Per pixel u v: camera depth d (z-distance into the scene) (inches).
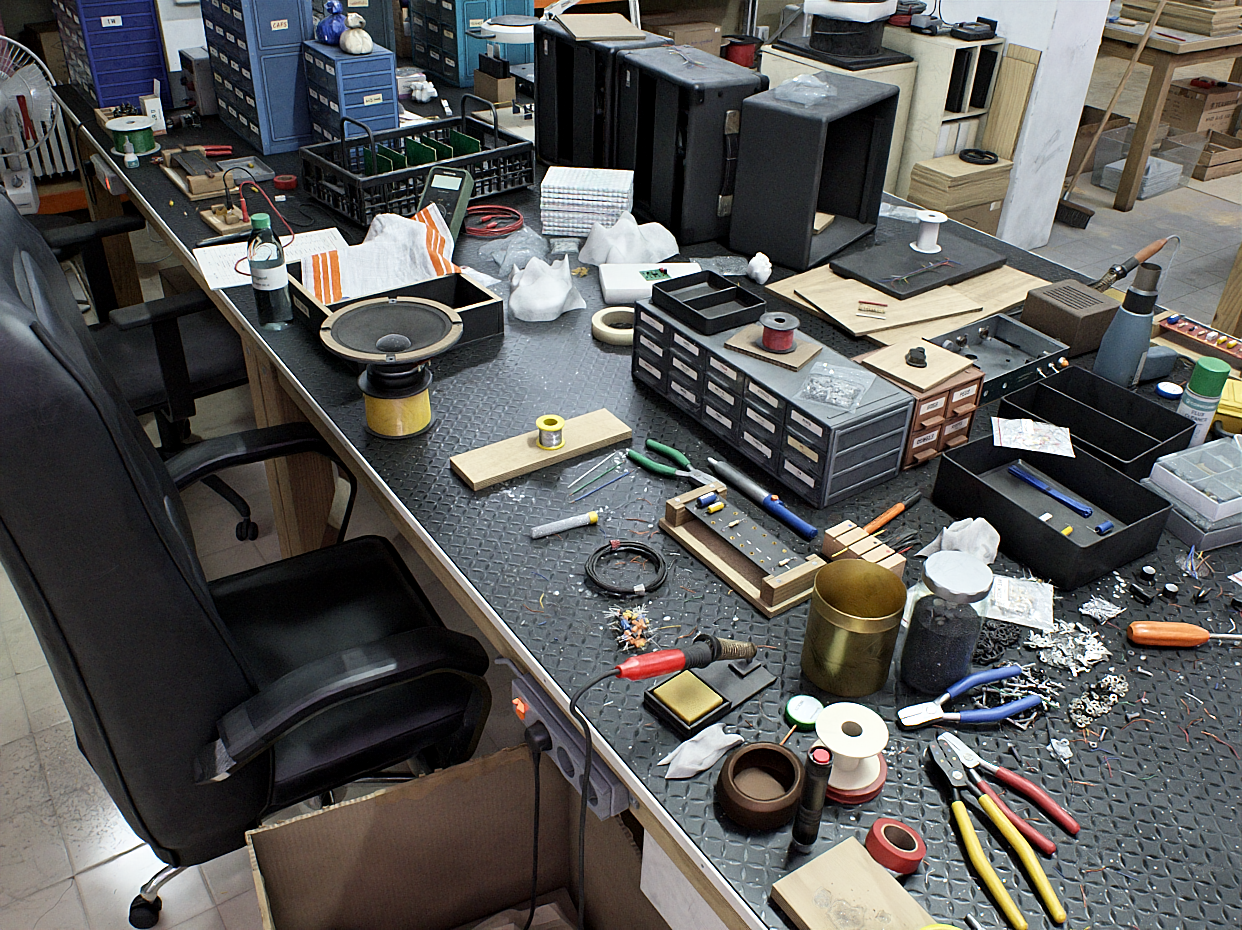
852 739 40.94
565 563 53.31
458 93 126.92
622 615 49.41
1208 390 61.76
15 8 171.28
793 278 82.80
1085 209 187.78
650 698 45.02
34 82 132.86
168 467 71.86
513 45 130.60
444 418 64.53
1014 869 39.12
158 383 98.17
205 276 80.49
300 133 106.30
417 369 61.54
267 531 108.62
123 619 49.63
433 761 65.19
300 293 72.80
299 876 56.31
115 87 113.69
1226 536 55.80
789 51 163.12
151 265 163.27
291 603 72.26
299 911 57.80
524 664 49.01
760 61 242.53
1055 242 184.19
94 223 106.46
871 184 90.99
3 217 53.34
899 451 59.55
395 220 81.68
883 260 84.07
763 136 81.49
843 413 56.13
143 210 103.41
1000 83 164.03
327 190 92.40
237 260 83.25
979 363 72.57
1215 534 55.30
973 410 62.65
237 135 110.58
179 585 50.49
